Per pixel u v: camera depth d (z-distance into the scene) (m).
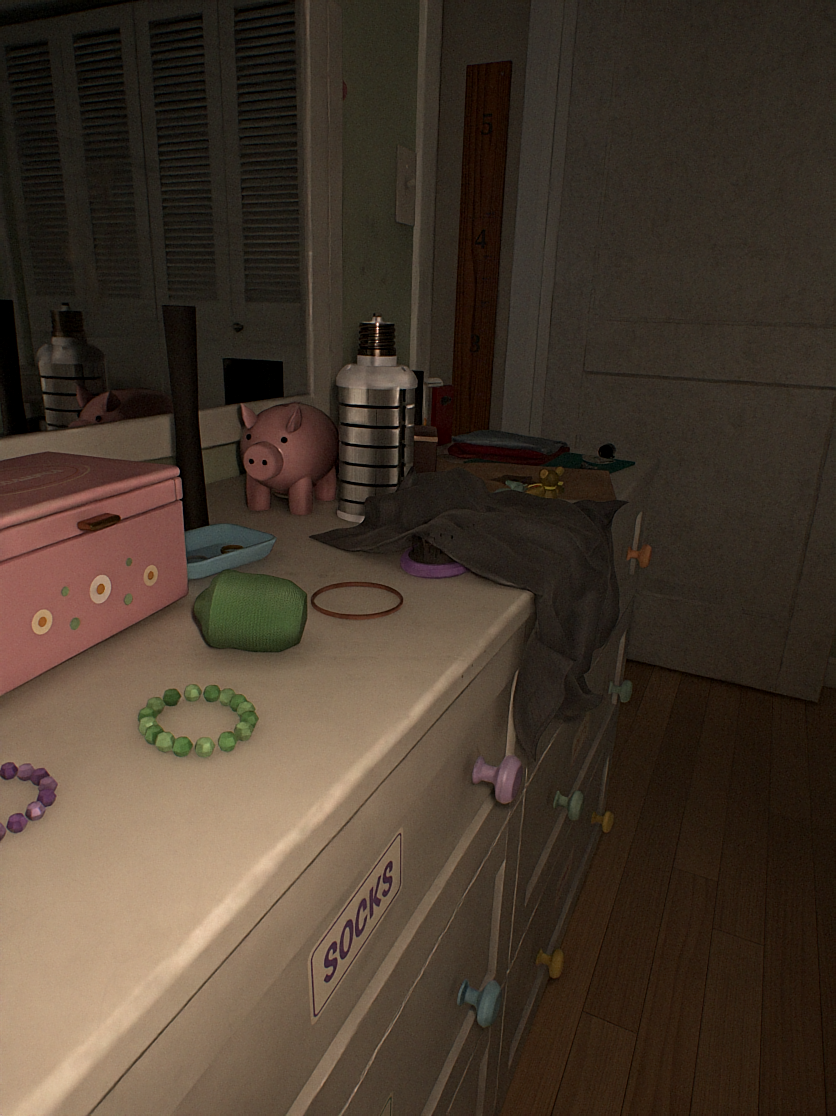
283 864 0.287
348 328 1.144
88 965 0.234
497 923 0.695
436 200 2.262
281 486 0.745
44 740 0.352
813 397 1.843
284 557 0.624
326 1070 0.384
